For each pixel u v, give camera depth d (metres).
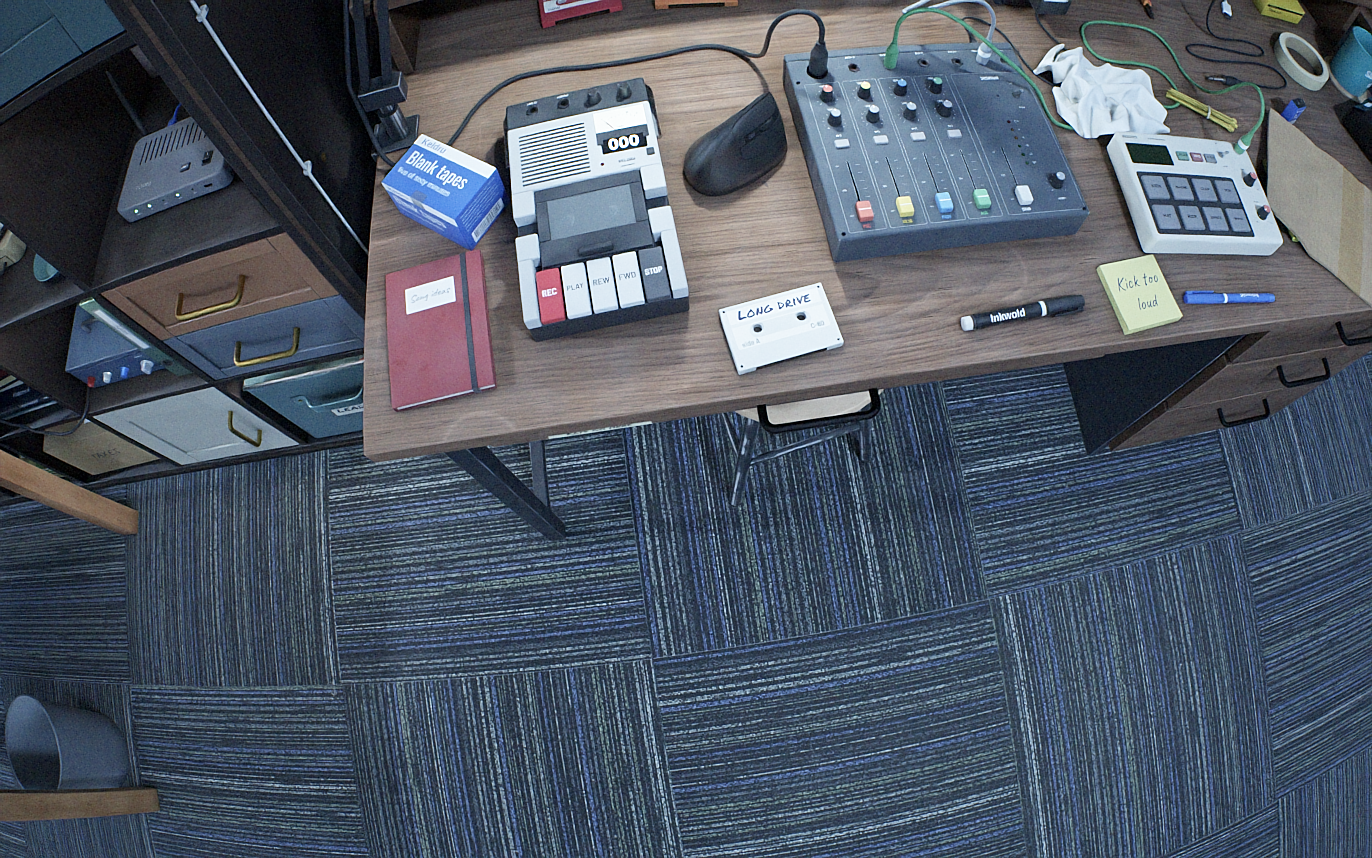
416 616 1.395
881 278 0.769
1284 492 1.436
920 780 1.293
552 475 1.477
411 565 1.425
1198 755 1.275
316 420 1.368
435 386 0.729
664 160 0.816
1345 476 1.442
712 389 0.736
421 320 0.751
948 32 0.878
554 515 1.359
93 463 1.379
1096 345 0.746
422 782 1.296
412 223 0.800
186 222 0.811
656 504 1.458
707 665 1.367
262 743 1.307
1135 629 1.363
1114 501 1.443
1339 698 1.282
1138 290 0.755
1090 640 1.361
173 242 0.802
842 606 1.396
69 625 1.365
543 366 0.745
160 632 1.371
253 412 1.265
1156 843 1.223
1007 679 1.346
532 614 1.397
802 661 1.367
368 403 0.737
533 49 0.875
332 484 1.475
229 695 1.335
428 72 0.870
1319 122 0.858
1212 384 1.048
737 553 1.429
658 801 1.291
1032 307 0.743
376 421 0.731
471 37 0.887
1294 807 1.214
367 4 0.733
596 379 0.740
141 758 1.277
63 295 0.789
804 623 1.388
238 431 1.259
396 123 0.804
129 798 1.145
